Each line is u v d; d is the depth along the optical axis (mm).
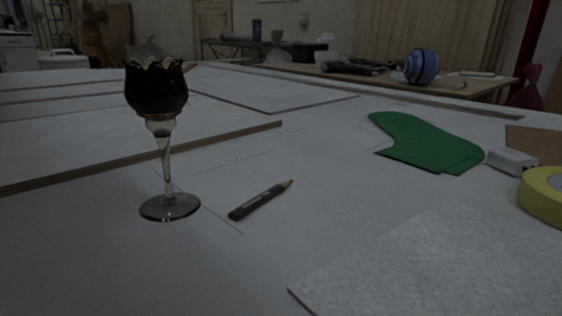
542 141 529
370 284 238
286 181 385
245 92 866
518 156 418
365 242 289
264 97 812
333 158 467
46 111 658
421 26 2326
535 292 234
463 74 1638
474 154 481
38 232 298
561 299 229
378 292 231
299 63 2104
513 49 2101
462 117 682
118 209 334
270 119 605
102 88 854
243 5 4098
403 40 2428
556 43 2051
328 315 212
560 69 2037
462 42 2157
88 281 243
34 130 526
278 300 227
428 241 286
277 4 3688
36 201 348
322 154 481
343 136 559
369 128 603
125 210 333
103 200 351
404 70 1398
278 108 710
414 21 2355
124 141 485
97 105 711
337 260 261
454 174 417
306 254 273
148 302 225
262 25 3937
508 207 348
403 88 1386
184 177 404
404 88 1383
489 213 330
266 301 227
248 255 271
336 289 233
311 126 610
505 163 424
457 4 2151
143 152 445
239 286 239
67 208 335
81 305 222
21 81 890
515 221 324
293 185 388
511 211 341
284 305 224
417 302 223
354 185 390
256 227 307
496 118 677
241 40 3650
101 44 6399
